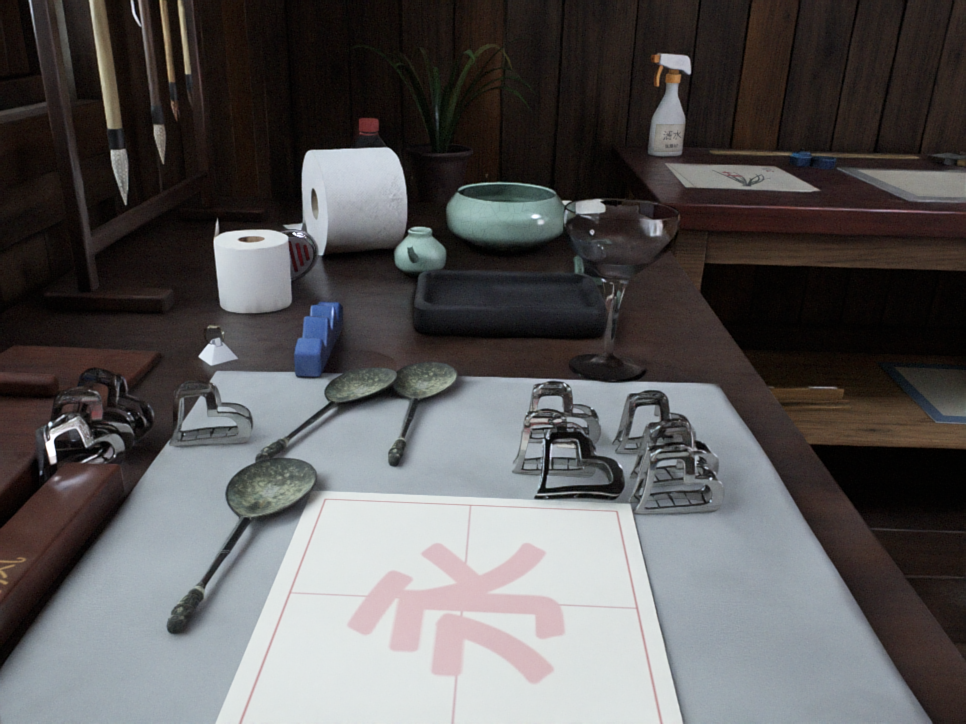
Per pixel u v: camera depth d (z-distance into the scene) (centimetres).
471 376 70.6
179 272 95.4
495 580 44.7
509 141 212.8
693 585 45.1
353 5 201.1
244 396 65.3
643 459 51.2
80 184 79.3
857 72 204.7
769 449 60.0
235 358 72.7
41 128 89.9
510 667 38.8
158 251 103.2
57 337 76.3
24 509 46.7
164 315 82.3
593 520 50.2
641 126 210.7
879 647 41.0
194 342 76.0
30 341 75.2
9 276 88.6
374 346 76.2
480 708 36.5
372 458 56.9
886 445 176.0
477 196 114.3
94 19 77.6
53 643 39.8
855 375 206.4
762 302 228.2
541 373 71.5
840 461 218.2
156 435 59.6
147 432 60.0
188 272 95.5
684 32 201.9
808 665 39.8
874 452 223.2
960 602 166.5
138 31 119.0
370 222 99.1
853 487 206.2
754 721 36.5
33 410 61.0
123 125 109.9
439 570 45.3
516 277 88.4
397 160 100.5
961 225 147.5
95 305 82.4
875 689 38.5
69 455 56.7
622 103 208.6
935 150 211.6
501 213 101.5
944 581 172.6
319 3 200.9
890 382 203.0
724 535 49.5
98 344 75.0
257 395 65.5
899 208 147.8
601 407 65.1
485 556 46.6
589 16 200.9
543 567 45.8
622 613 42.5
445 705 36.6
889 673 39.4
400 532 48.5
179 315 82.4
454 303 83.0
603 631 41.2
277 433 59.8
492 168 215.6
